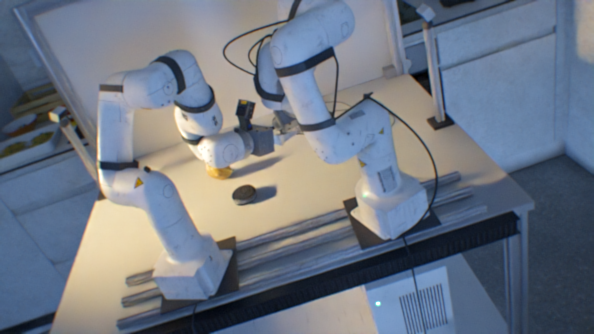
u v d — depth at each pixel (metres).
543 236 1.949
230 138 1.102
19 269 2.001
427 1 1.988
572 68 1.923
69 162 1.796
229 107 1.670
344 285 1.004
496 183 1.084
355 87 1.688
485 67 1.909
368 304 1.407
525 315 1.225
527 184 2.223
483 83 1.945
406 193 0.986
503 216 1.000
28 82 2.254
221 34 1.535
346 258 1.023
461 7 1.826
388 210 0.959
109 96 0.944
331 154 0.865
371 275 1.000
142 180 0.914
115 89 0.927
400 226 0.982
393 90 1.591
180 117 1.058
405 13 1.926
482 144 2.104
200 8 1.483
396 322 1.377
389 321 1.370
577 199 2.060
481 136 2.080
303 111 0.836
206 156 1.089
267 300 0.990
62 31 1.453
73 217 1.920
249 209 1.265
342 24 0.832
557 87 2.021
